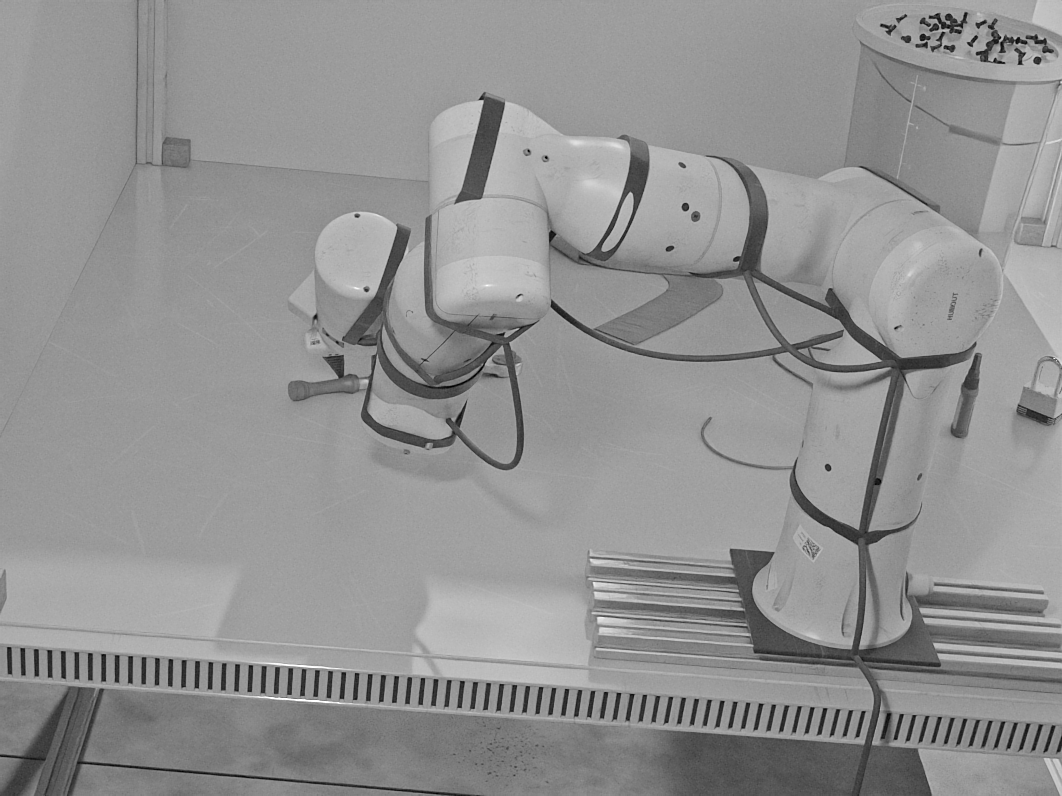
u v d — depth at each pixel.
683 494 2.025
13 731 2.762
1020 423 2.283
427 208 2.744
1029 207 2.886
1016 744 1.722
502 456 2.061
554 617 1.775
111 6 2.449
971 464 2.166
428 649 1.704
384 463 2.017
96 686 1.671
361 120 2.800
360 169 2.837
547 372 2.272
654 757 2.870
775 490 2.056
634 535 1.933
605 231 1.502
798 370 2.356
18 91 1.924
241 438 2.035
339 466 2.001
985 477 2.140
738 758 2.891
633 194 1.491
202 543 1.829
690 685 1.701
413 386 1.688
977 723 1.713
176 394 2.114
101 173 2.483
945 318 1.563
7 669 1.664
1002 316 2.597
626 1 2.718
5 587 1.694
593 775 2.813
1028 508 2.081
